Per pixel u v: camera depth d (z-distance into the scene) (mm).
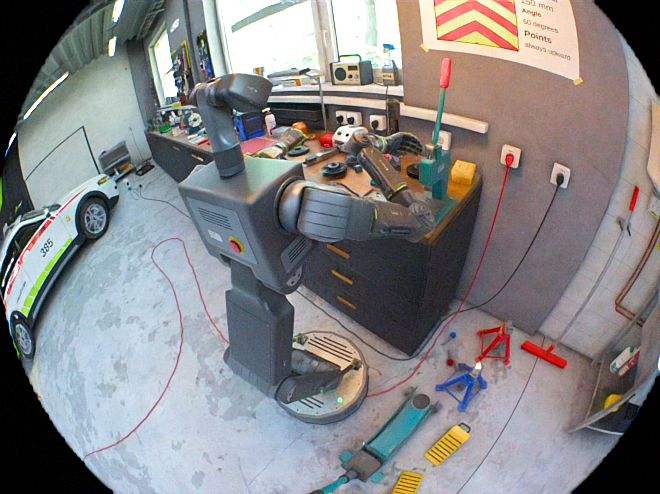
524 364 1250
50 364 1159
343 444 1096
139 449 894
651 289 576
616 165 594
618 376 713
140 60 4223
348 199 488
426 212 689
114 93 4191
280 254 558
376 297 1345
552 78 646
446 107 1090
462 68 913
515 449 841
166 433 1065
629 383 596
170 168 3859
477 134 1060
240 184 499
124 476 607
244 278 669
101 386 1223
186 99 3164
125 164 5138
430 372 1370
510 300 1402
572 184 821
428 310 1254
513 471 726
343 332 1666
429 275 997
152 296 2025
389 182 740
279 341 694
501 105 894
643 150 447
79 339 1558
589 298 904
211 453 1015
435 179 862
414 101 1187
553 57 582
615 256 783
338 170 1236
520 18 567
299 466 996
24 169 2323
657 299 524
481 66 846
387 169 758
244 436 1133
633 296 712
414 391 1254
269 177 504
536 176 947
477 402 1156
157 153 4404
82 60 2506
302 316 1792
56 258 2052
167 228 2880
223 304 1922
